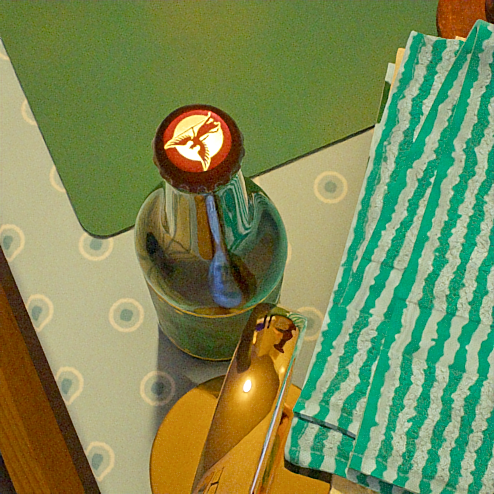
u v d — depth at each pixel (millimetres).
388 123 646
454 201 617
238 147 429
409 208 624
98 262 655
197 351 609
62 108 675
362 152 670
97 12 690
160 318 596
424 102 642
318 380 601
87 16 689
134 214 659
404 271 615
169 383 638
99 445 629
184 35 686
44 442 1102
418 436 585
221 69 680
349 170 667
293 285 651
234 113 673
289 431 594
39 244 657
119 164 666
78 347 643
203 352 607
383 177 639
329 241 657
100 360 641
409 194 626
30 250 657
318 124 671
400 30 686
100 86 678
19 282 655
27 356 1295
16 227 660
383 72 679
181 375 639
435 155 629
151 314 647
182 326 567
